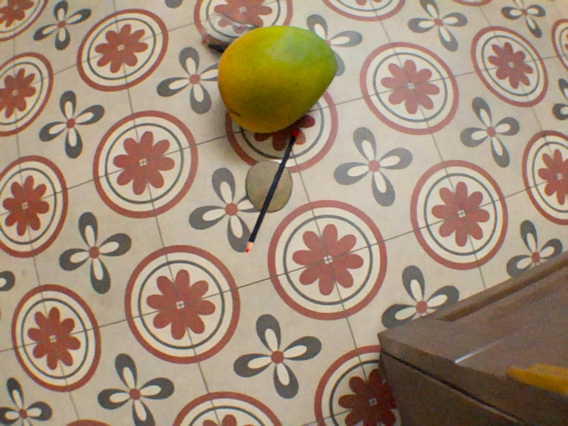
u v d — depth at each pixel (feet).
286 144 1.950
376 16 2.087
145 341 1.785
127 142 1.946
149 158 1.933
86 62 2.027
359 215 1.896
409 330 1.297
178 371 1.764
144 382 1.751
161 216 1.885
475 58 2.056
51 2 2.109
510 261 1.864
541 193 1.927
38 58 2.036
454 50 2.061
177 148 1.942
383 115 1.983
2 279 1.818
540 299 0.960
